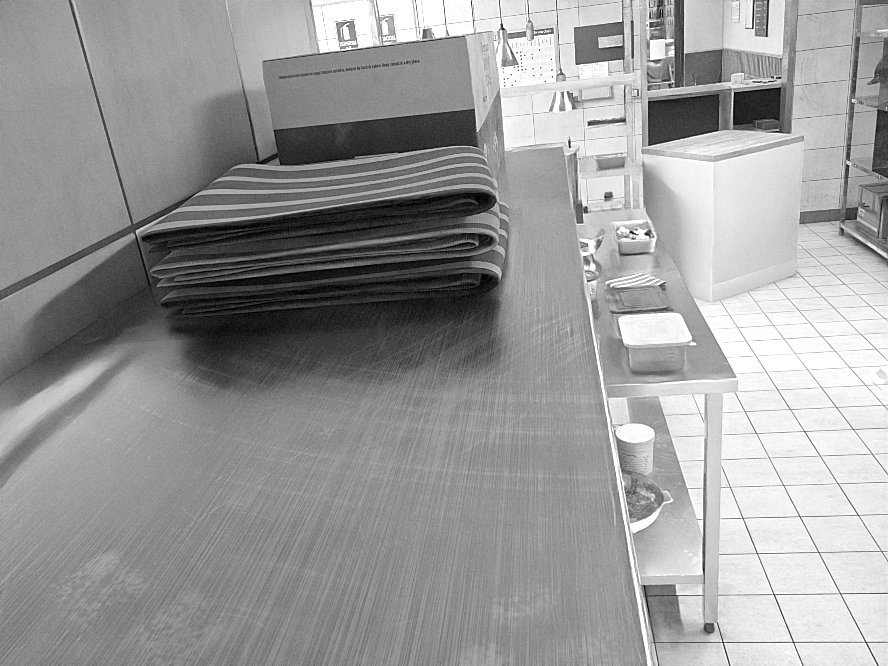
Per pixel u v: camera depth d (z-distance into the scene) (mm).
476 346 279
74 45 370
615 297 2294
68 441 245
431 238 335
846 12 5488
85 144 373
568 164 3225
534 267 361
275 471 212
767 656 2163
